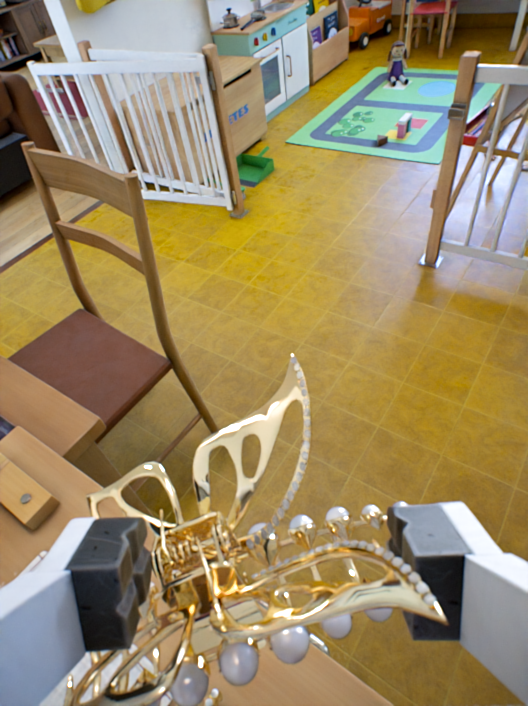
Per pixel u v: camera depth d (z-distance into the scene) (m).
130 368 1.100
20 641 0.069
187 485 1.370
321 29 3.497
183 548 0.099
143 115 2.309
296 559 0.094
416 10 3.437
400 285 1.839
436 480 1.272
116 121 2.486
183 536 0.103
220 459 1.414
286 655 0.096
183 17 2.670
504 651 0.070
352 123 2.941
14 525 0.428
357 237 2.103
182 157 2.461
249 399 1.556
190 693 0.096
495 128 1.438
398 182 2.380
